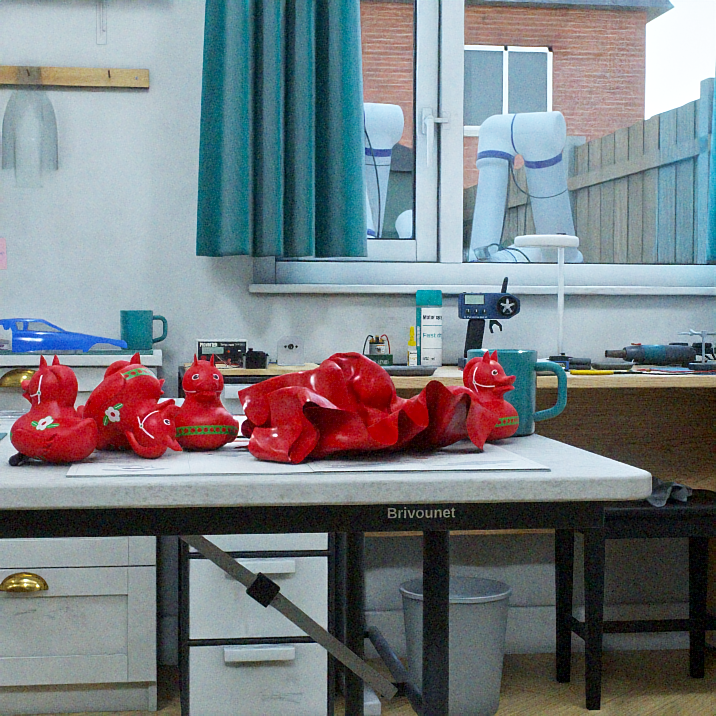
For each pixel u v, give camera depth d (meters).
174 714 3.065
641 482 1.225
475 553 3.605
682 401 3.485
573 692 3.255
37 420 1.273
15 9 3.401
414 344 3.354
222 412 1.389
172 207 3.469
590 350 3.629
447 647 1.296
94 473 1.200
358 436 1.274
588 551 3.094
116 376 1.309
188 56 3.462
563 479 1.211
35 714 3.061
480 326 3.440
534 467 1.252
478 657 3.015
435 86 3.624
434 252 3.638
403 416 1.307
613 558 3.657
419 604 3.027
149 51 3.448
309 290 3.494
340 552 3.314
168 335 3.478
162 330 3.475
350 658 1.561
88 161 3.437
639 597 3.670
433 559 1.288
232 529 1.240
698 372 3.089
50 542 3.025
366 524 1.257
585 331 3.626
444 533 1.288
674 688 3.293
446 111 3.608
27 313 3.429
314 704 2.976
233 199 3.347
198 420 1.373
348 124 3.367
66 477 1.188
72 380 1.281
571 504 1.283
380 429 1.312
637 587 3.668
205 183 3.391
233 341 3.312
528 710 3.107
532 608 3.618
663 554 3.675
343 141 3.372
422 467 1.248
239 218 3.326
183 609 2.930
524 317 3.602
